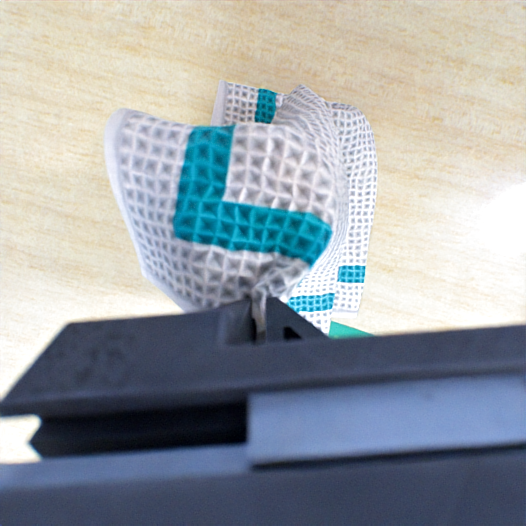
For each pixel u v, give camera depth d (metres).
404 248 0.264
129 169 0.103
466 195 0.259
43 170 0.249
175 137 0.098
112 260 0.261
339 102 0.246
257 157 0.093
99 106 0.243
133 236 0.124
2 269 0.260
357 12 0.237
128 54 0.238
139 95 0.242
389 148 0.252
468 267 0.268
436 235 0.263
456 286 0.270
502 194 0.259
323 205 0.097
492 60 0.244
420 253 0.265
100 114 0.244
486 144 0.253
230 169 0.095
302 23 0.237
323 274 0.243
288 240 0.098
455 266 0.267
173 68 0.240
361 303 0.270
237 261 0.100
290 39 0.239
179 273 0.111
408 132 0.250
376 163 0.244
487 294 0.271
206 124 0.247
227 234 0.098
